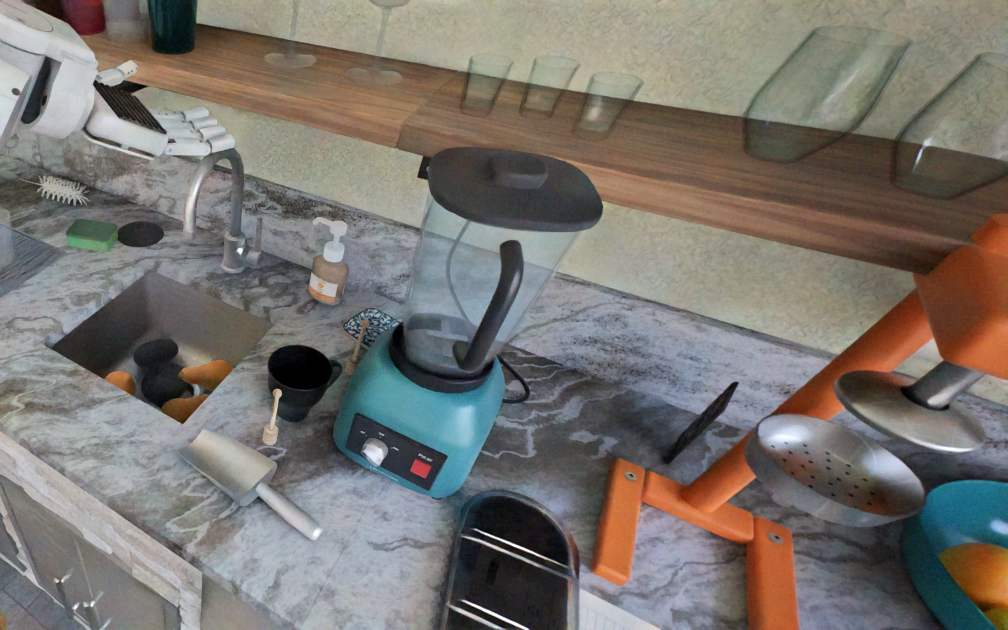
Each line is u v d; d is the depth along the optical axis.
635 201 0.574
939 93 0.574
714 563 0.682
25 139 1.456
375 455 0.720
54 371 0.936
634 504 0.716
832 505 0.494
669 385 0.850
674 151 0.598
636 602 0.648
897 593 0.656
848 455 0.551
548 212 0.503
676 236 0.761
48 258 1.171
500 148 0.620
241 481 0.774
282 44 0.903
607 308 0.841
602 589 0.659
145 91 1.166
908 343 0.512
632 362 0.863
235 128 1.086
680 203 0.553
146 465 0.797
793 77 0.624
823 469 0.536
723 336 0.774
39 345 0.983
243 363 0.944
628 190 0.572
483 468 0.784
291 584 0.669
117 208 1.326
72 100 0.487
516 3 0.726
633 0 0.662
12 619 1.517
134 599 1.048
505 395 0.883
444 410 0.667
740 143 0.608
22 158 1.509
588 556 0.689
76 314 1.046
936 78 0.570
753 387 0.788
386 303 1.055
